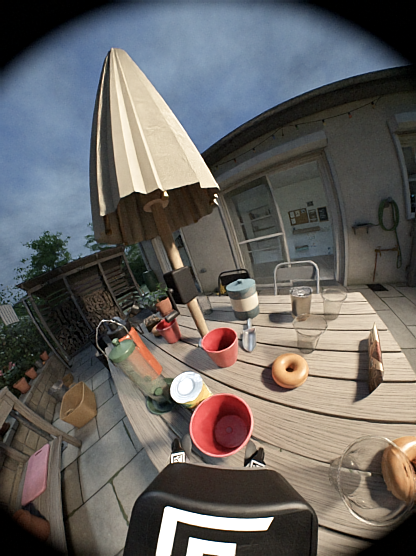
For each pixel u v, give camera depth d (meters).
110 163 0.137
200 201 0.418
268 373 0.265
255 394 0.226
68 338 1.873
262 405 0.194
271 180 2.355
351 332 0.234
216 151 1.394
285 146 0.922
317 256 3.099
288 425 0.135
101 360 1.213
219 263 2.728
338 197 0.962
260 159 1.197
